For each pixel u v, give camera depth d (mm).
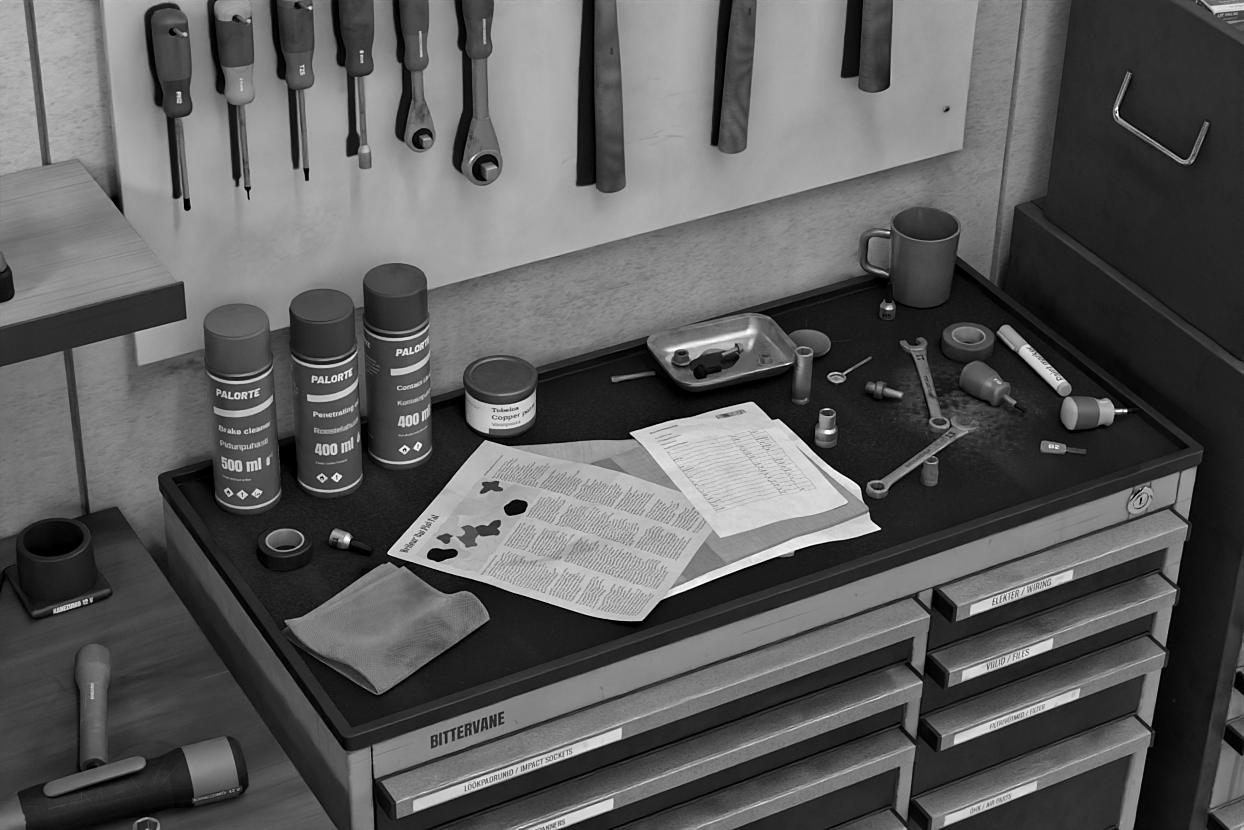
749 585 2595
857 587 2628
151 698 2481
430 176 2698
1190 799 3136
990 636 2768
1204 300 2885
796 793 2694
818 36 2859
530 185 2767
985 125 3095
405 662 2462
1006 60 3058
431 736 2436
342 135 2619
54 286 2323
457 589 2580
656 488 2710
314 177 2628
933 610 2707
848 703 2674
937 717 2791
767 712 2659
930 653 2741
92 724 2407
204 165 2558
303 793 2378
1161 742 3158
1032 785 2891
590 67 2728
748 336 2954
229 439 2622
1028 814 2974
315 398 2631
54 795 2294
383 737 2401
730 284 3022
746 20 2752
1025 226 3125
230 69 2480
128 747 2424
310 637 2497
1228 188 2800
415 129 2624
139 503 2763
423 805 2430
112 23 2431
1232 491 2911
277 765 2408
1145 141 2872
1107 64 2926
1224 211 2816
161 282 2332
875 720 2752
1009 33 3039
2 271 2285
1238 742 3067
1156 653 2888
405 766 2440
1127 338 3006
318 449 2666
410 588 2568
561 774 2553
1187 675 3076
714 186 2894
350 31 2525
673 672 2557
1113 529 2784
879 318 3011
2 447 2643
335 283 2707
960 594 2686
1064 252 3070
